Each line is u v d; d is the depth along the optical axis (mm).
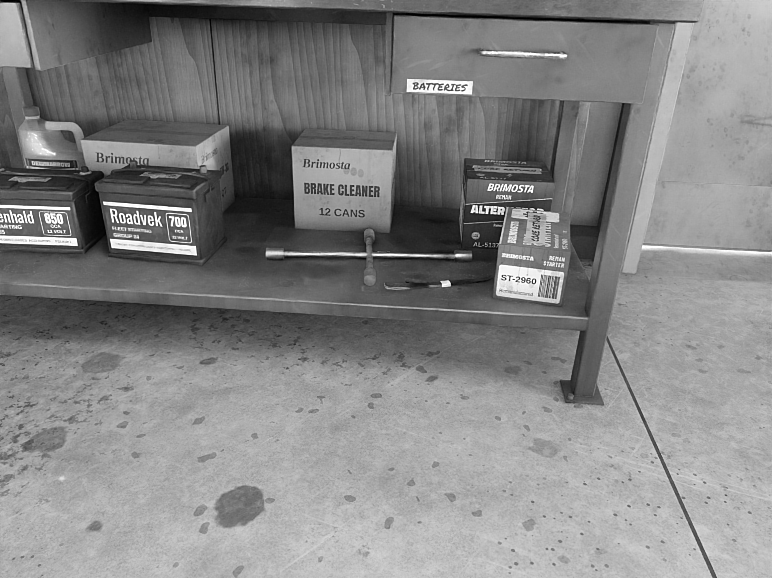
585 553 1122
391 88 1230
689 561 1112
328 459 1316
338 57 1914
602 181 2229
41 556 1085
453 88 1219
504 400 1513
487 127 1974
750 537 1164
